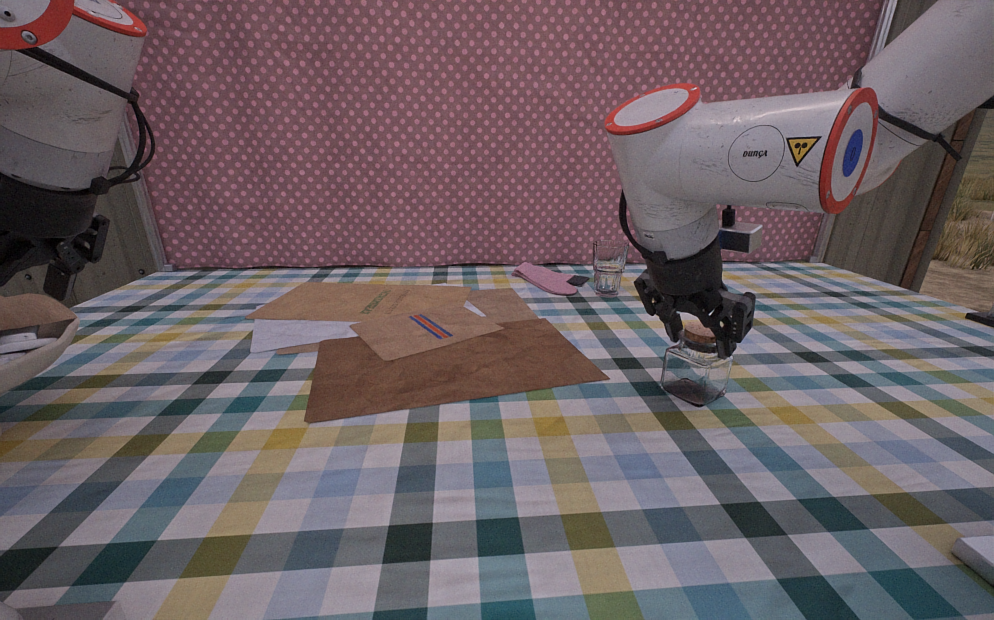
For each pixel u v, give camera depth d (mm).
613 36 1048
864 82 331
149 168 1060
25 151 326
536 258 1216
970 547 339
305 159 1084
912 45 306
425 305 885
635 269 1180
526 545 356
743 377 623
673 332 567
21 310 473
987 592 322
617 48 1060
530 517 383
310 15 980
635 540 362
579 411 539
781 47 1082
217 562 339
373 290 979
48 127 322
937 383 612
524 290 996
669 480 428
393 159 1088
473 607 308
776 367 653
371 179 1106
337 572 332
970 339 758
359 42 996
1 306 470
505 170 1126
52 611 286
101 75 322
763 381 613
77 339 724
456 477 429
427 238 1169
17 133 319
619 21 1040
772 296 972
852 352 704
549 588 321
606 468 443
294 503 396
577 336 754
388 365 645
